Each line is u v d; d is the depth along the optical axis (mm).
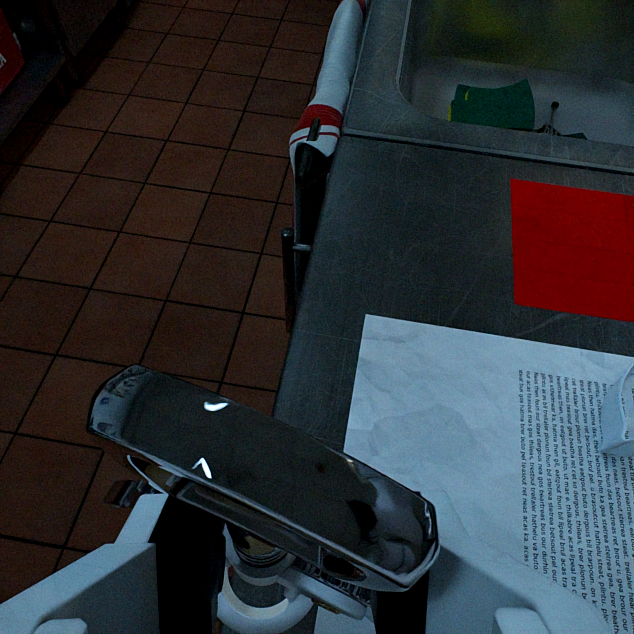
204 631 88
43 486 1128
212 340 1342
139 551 82
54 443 1180
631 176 450
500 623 67
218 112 1842
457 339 353
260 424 63
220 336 1349
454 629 84
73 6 1706
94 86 1892
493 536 285
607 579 276
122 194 1608
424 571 61
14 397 1235
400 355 344
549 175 446
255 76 1967
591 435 319
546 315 367
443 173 442
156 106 1846
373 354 344
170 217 1565
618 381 322
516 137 478
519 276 384
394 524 61
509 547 282
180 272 1455
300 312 360
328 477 61
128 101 1854
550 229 411
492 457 309
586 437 318
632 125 814
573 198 431
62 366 1284
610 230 413
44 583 74
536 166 452
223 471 60
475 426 319
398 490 63
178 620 87
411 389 331
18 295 1391
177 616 87
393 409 323
